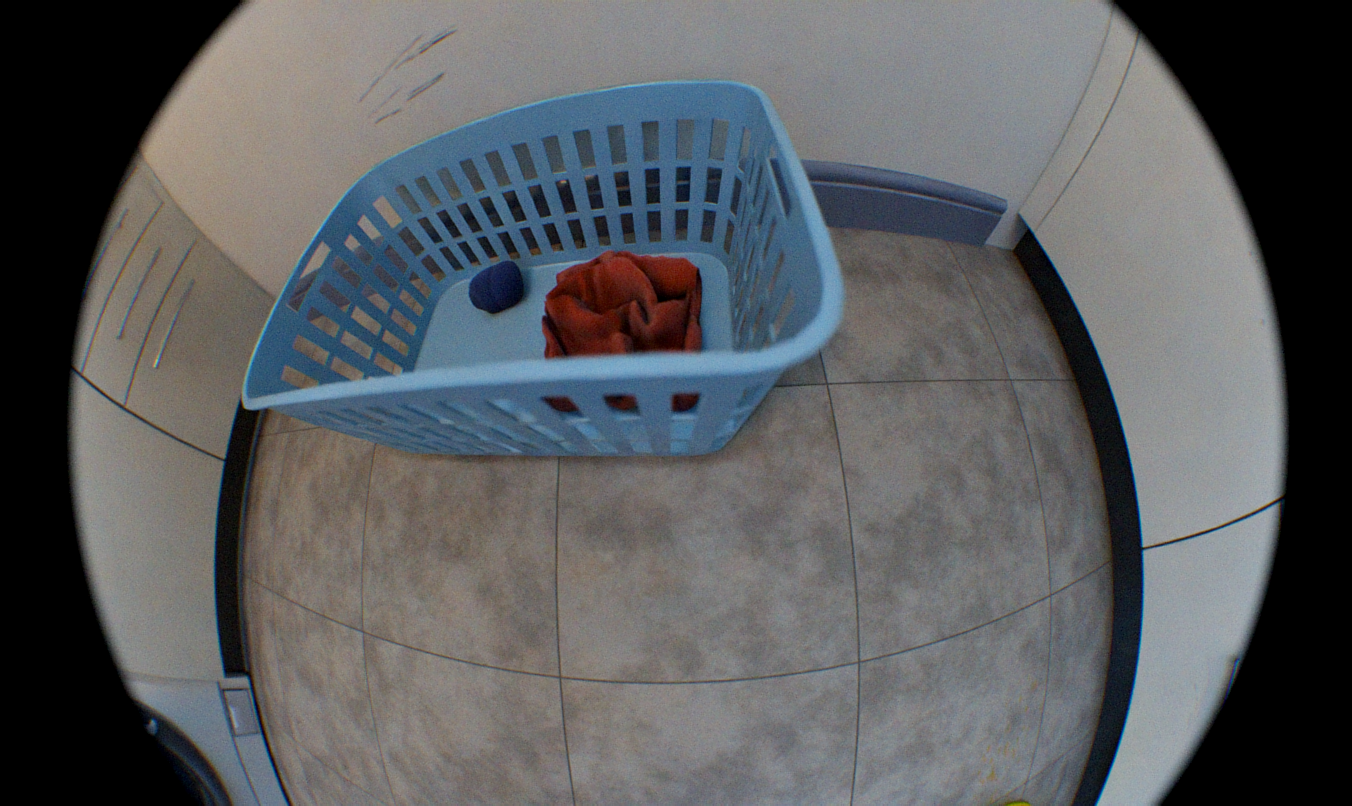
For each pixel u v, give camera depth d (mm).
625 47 269
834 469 399
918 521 369
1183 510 137
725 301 482
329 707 305
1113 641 238
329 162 288
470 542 397
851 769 275
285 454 467
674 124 333
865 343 451
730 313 473
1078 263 312
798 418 422
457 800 269
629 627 357
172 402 216
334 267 474
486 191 396
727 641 346
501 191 400
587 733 315
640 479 411
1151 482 208
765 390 229
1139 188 128
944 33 182
